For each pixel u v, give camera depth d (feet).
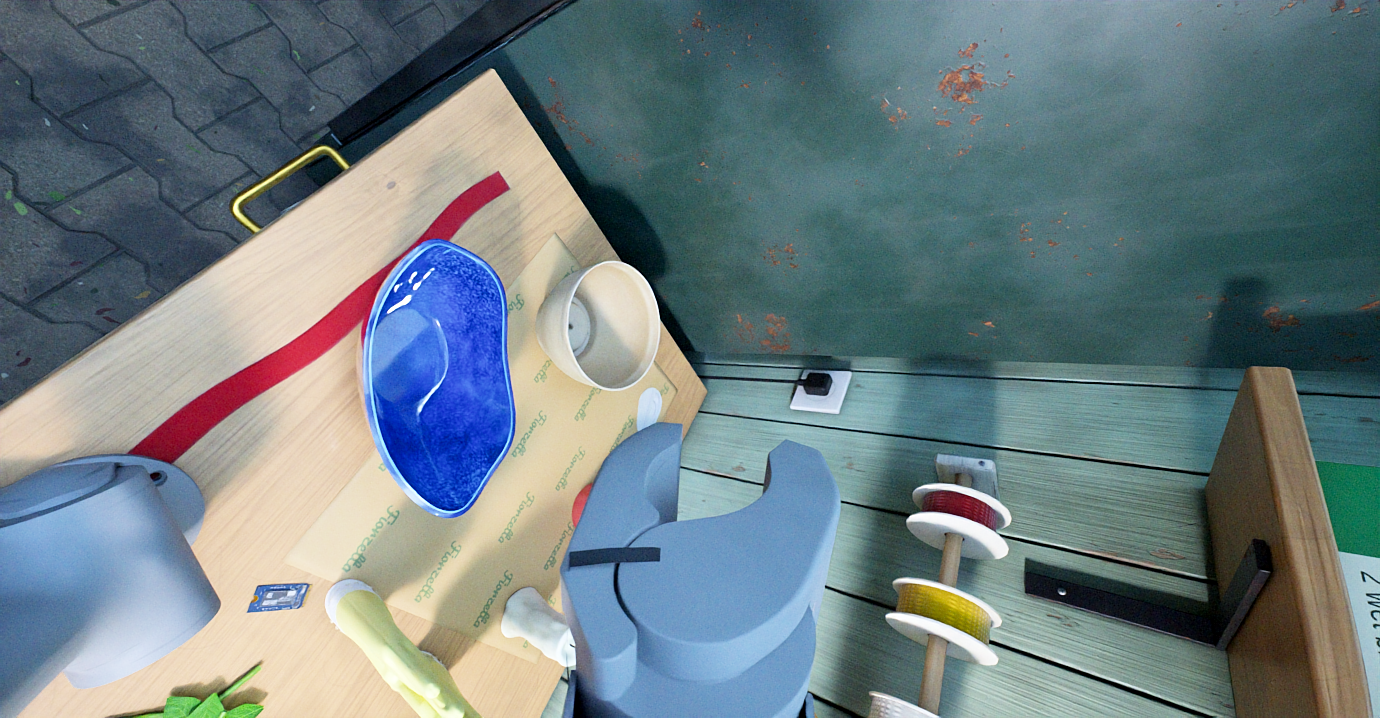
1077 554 1.767
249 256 1.398
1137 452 1.895
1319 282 1.511
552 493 2.240
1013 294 1.964
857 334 2.517
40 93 2.946
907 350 2.447
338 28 4.065
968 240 1.876
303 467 1.508
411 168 1.728
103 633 0.884
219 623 1.374
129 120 3.212
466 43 2.222
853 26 1.517
